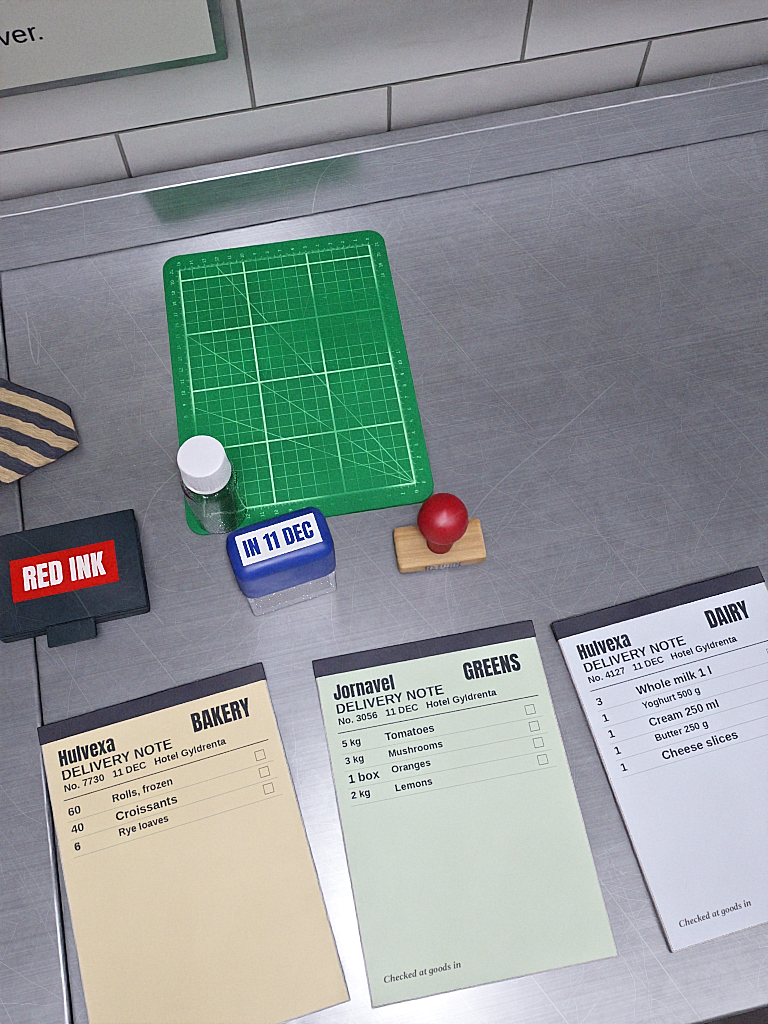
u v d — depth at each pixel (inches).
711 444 29.19
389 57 28.46
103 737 25.76
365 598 27.43
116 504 28.56
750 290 31.25
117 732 25.81
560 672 26.61
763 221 32.27
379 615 27.24
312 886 24.35
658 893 24.24
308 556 24.58
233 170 30.19
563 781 25.28
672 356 30.34
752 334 30.63
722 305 31.04
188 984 23.53
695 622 26.86
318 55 27.85
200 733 25.79
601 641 26.67
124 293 31.33
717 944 24.03
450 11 27.51
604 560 27.82
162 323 30.90
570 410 29.65
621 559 27.83
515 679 26.29
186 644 26.96
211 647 26.92
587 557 27.86
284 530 24.71
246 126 29.57
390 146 30.54
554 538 28.08
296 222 32.36
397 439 29.18
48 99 27.18
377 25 27.39
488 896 24.24
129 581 26.80
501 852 24.63
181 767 25.46
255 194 31.06
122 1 24.75
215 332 30.62
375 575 27.69
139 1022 23.22
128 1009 23.33
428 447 29.20
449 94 30.21
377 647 26.90
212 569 27.78
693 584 27.25
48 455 28.66
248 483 28.66
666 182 32.90
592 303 31.10
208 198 30.76
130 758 25.55
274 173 30.43
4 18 24.46
